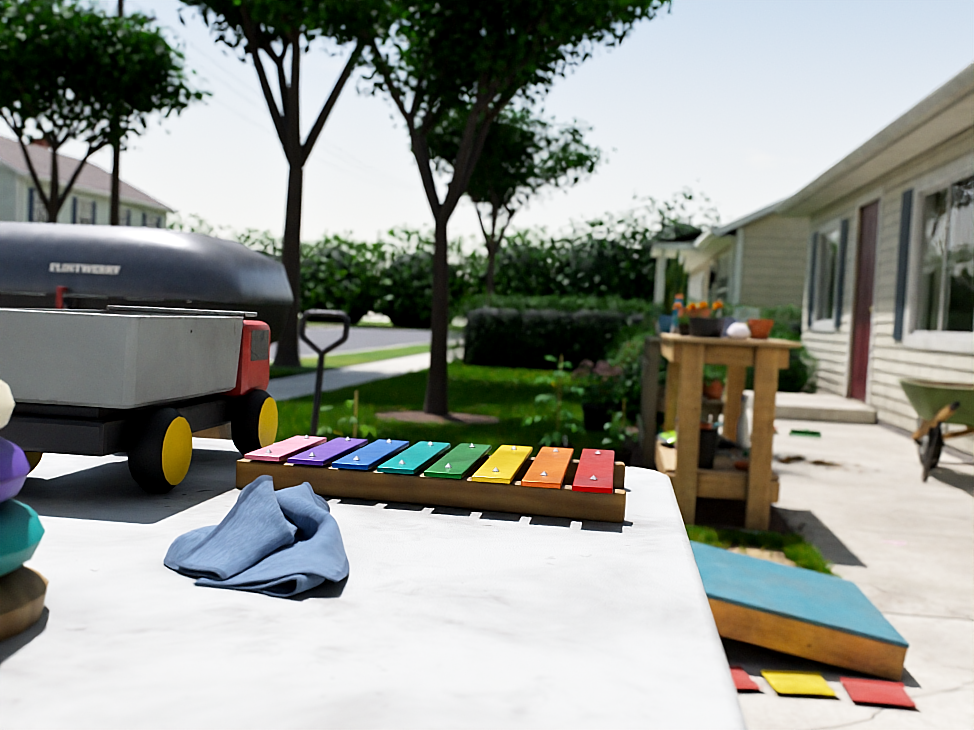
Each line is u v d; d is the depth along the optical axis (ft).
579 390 17.485
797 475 19.650
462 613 1.551
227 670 1.264
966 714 7.605
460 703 1.193
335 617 1.501
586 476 2.375
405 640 1.411
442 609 1.567
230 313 2.852
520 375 46.278
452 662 1.331
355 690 1.218
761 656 8.721
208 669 1.264
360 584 1.687
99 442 2.228
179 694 1.179
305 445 2.674
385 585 1.688
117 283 8.577
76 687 1.186
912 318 28.139
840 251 37.220
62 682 1.199
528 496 2.341
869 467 21.323
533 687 1.255
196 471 2.727
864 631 8.310
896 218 30.023
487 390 35.417
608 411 24.066
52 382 2.247
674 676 1.319
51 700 1.144
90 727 1.077
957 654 9.034
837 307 37.304
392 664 1.313
